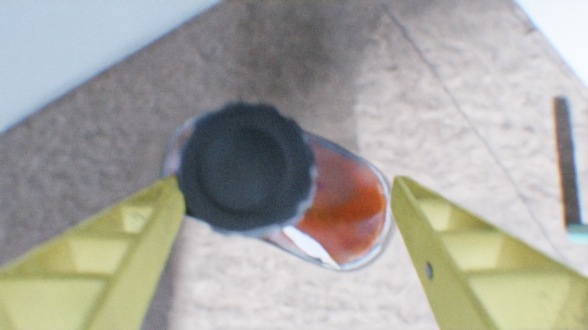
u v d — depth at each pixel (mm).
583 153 284
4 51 339
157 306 292
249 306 286
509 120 292
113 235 90
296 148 84
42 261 84
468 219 99
